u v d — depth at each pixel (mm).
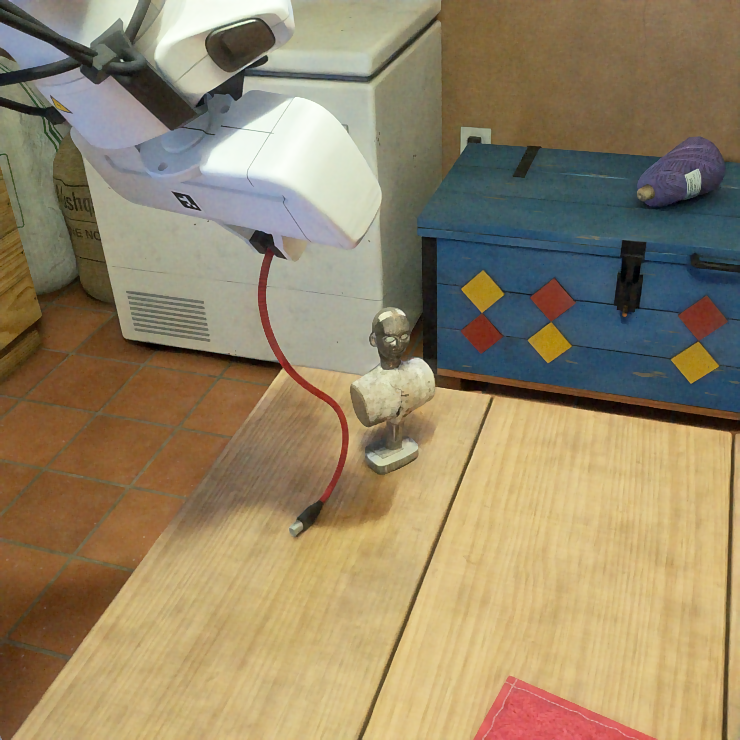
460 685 598
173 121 456
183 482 2043
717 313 1913
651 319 1974
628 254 1893
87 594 1781
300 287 2195
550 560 685
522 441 802
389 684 601
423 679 603
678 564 676
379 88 1908
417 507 739
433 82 2289
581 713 573
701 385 2021
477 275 2047
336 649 627
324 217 479
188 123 515
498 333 2111
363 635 635
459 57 2402
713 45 2193
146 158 520
